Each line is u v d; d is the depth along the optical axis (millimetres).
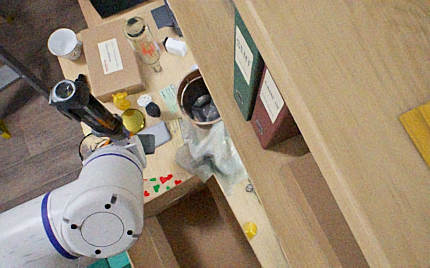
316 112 115
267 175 448
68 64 1017
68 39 1004
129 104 958
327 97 116
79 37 1037
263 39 125
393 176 109
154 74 1002
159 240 815
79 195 368
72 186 402
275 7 124
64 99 451
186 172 932
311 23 123
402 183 109
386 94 116
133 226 386
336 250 358
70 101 456
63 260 392
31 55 1978
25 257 371
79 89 463
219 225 893
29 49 1987
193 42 495
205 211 903
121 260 1687
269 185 445
